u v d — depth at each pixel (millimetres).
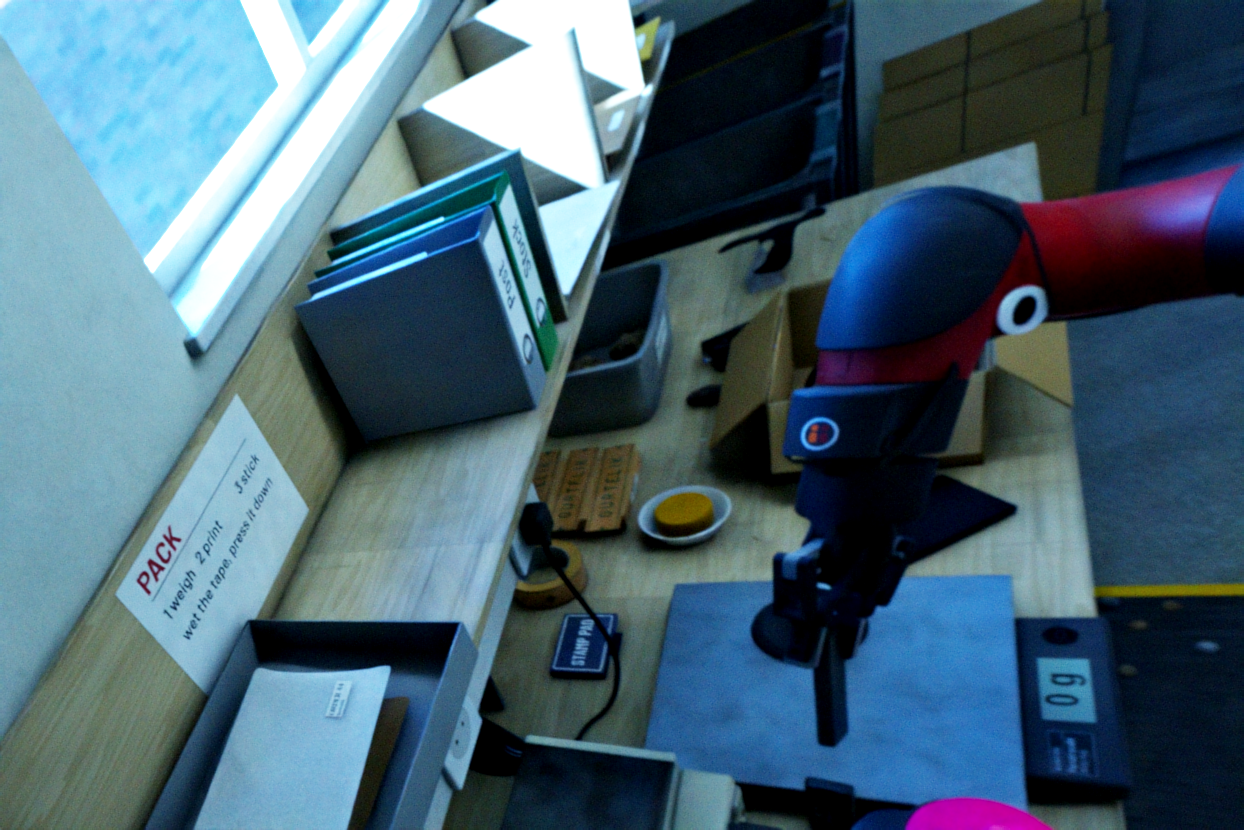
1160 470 1537
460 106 1031
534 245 853
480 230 722
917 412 519
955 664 770
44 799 648
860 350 531
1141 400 1638
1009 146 1904
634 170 1766
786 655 615
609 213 997
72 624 714
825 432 539
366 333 858
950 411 520
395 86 1153
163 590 749
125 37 5137
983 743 717
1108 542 1513
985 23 1814
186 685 774
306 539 927
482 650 766
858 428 524
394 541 836
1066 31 1752
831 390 533
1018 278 496
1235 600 1345
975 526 869
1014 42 1809
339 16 1280
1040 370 844
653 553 1112
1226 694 1278
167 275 952
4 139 657
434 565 776
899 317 508
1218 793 1213
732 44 2012
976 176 1199
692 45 2053
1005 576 793
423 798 597
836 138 1447
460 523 792
